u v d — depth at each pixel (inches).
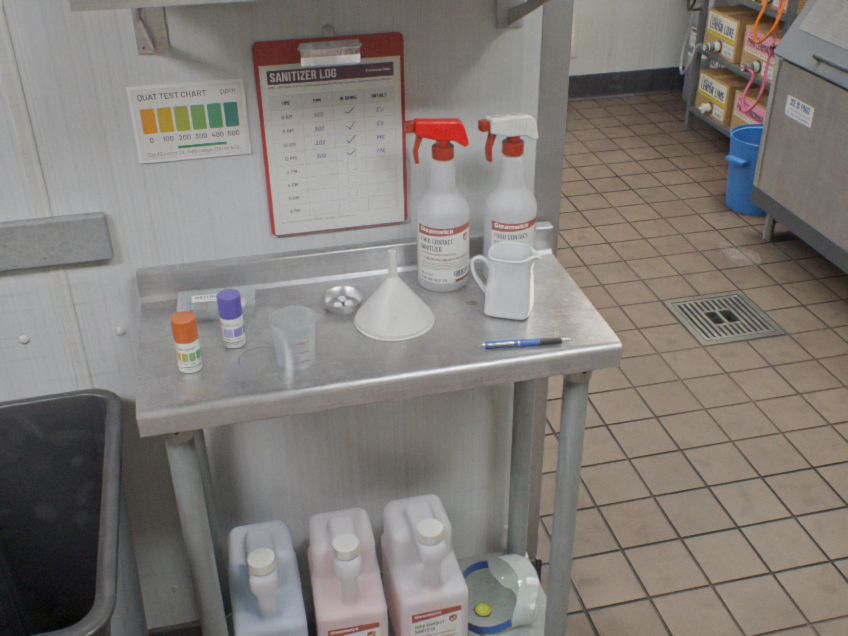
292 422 68.64
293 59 55.28
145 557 71.69
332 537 64.40
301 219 60.43
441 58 57.65
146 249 59.32
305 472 71.24
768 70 160.46
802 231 133.22
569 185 166.41
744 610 83.51
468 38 57.42
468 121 60.14
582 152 180.16
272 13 53.97
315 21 54.77
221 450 68.40
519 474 72.27
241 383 51.57
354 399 52.10
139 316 61.52
